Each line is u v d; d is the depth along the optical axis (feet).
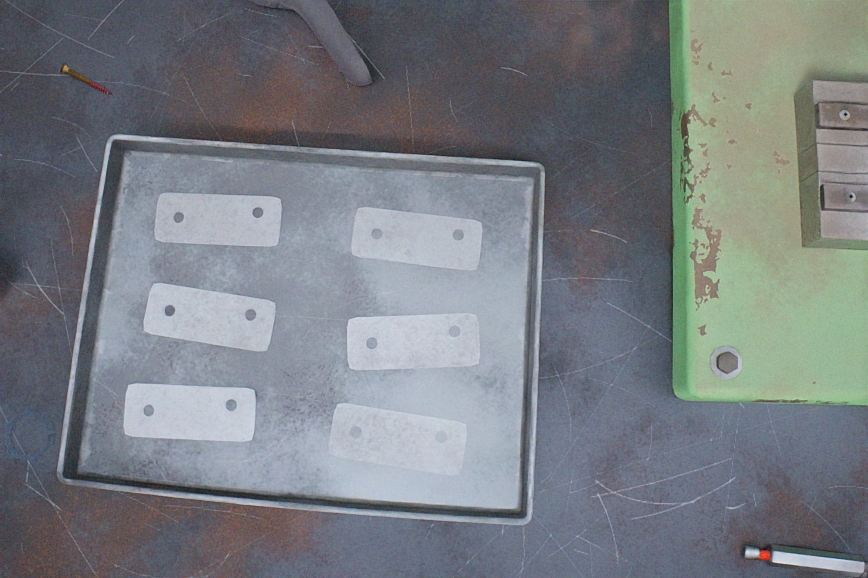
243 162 1.914
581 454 1.741
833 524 1.691
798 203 1.747
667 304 1.832
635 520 1.701
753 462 1.732
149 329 1.799
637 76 1.986
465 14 2.033
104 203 1.821
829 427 1.751
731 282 1.700
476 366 1.783
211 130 1.950
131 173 1.907
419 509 1.681
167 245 1.859
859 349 1.657
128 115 1.961
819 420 1.755
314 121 1.956
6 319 1.822
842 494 1.709
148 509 1.708
